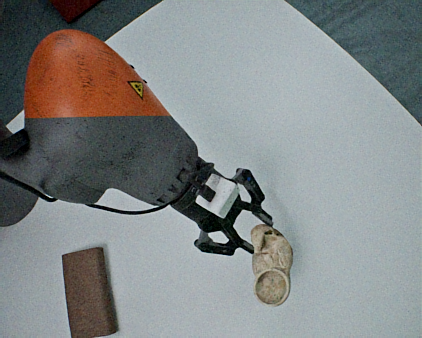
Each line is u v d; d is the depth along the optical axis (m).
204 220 0.360
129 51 0.666
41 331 0.522
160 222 0.574
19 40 1.541
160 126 0.265
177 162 0.283
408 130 0.616
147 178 0.269
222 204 0.269
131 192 0.282
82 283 0.504
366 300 0.540
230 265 0.556
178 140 0.285
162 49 0.665
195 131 0.615
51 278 0.547
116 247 0.563
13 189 0.521
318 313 0.536
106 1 1.590
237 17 0.684
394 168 0.597
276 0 0.698
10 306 0.532
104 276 0.525
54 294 0.540
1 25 1.577
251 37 0.669
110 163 0.238
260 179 0.592
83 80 0.201
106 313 0.500
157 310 0.537
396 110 0.627
